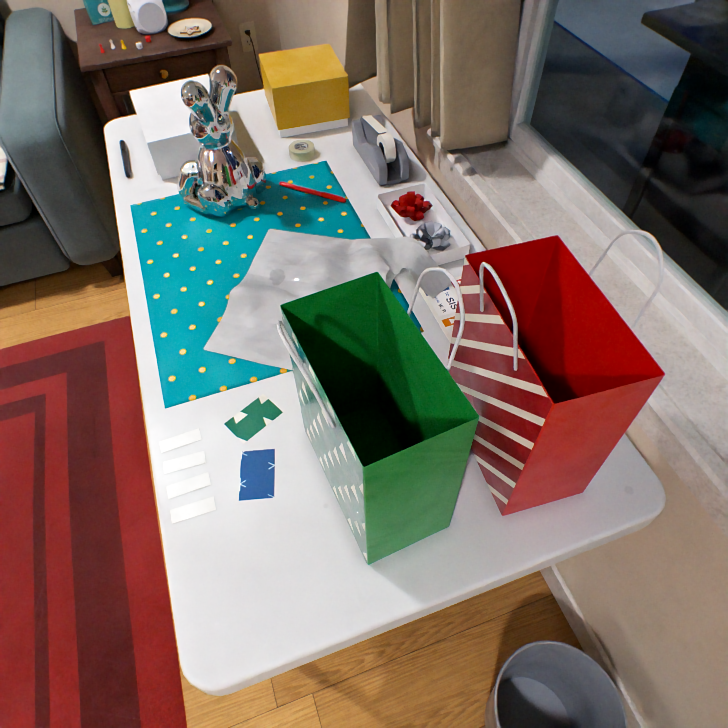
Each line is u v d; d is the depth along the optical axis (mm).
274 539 667
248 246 991
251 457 734
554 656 1072
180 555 658
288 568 645
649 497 685
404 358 602
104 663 1250
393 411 721
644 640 1009
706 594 811
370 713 1183
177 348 852
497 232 1065
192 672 583
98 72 1836
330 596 625
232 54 2433
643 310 516
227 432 759
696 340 809
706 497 735
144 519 1453
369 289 599
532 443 538
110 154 1185
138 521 1451
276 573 642
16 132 1522
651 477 701
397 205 1013
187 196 1043
